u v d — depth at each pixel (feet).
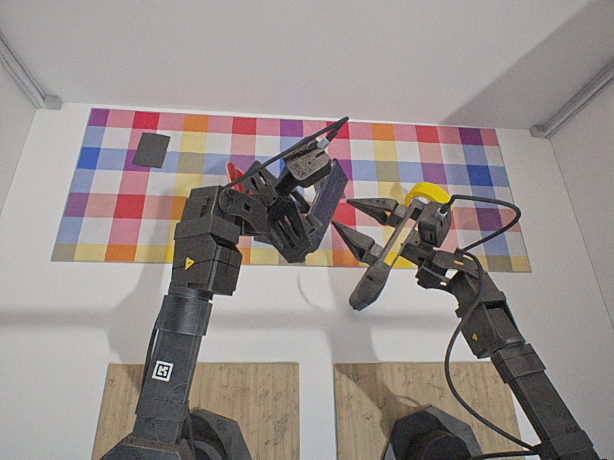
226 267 1.234
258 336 2.748
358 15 2.643
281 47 2.879
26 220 2.918
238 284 2.886
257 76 3.138
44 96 3.274
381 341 2.823
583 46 2.904
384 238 3.161
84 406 2.463
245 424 2.486
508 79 3.200
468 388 2.720
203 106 3.457
